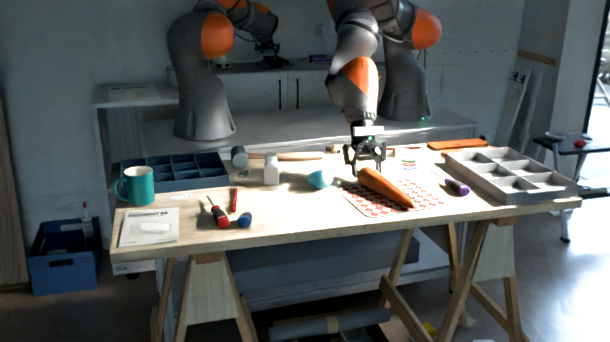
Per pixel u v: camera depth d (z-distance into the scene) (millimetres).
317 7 3271
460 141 2154
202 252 1429
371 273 2493
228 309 1568
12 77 2599
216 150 2020
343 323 2115
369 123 1761
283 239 1476
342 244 2528
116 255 1373
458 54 3601
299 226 1508
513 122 3677
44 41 2582
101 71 2689
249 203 1644
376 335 2217
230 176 1841
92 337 2305
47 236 2859
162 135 2158
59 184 2818
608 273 2792
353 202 1647
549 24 3387
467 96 3721
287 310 2487
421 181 1811
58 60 2624
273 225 1513
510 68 3732
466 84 3689
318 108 2546
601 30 3333
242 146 1970
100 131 2413
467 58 3627
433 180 1820
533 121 3609
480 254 1732
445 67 3609
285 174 1861
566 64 3338
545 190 1645
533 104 3530
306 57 3354
